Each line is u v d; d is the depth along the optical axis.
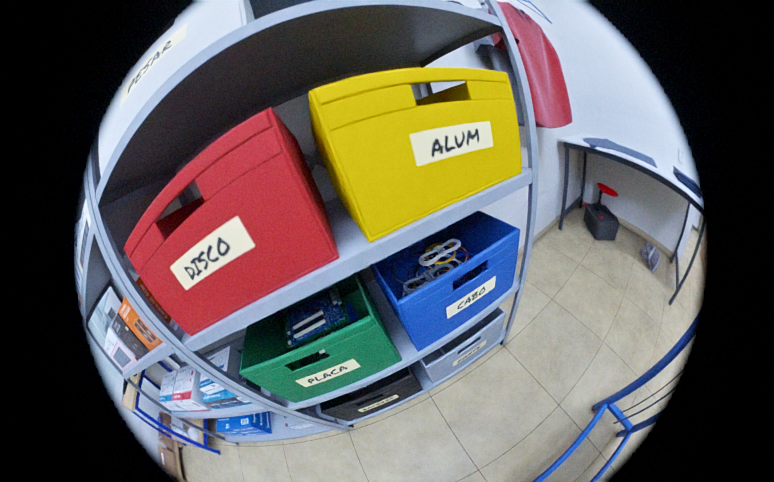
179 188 0.140
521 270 0.562
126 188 0.111
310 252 0.260
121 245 0.207
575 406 0.381
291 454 0.538
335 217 0.439
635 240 0.757
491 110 0.258
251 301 0.252
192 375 0.375
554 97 0.518
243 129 0.155
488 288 0.488
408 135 0.237
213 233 0.188
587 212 1.144
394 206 0.278
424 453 0.508
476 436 0.507
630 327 0.431
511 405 0.560
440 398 0.714
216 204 0.177
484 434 0.501
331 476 0.442
